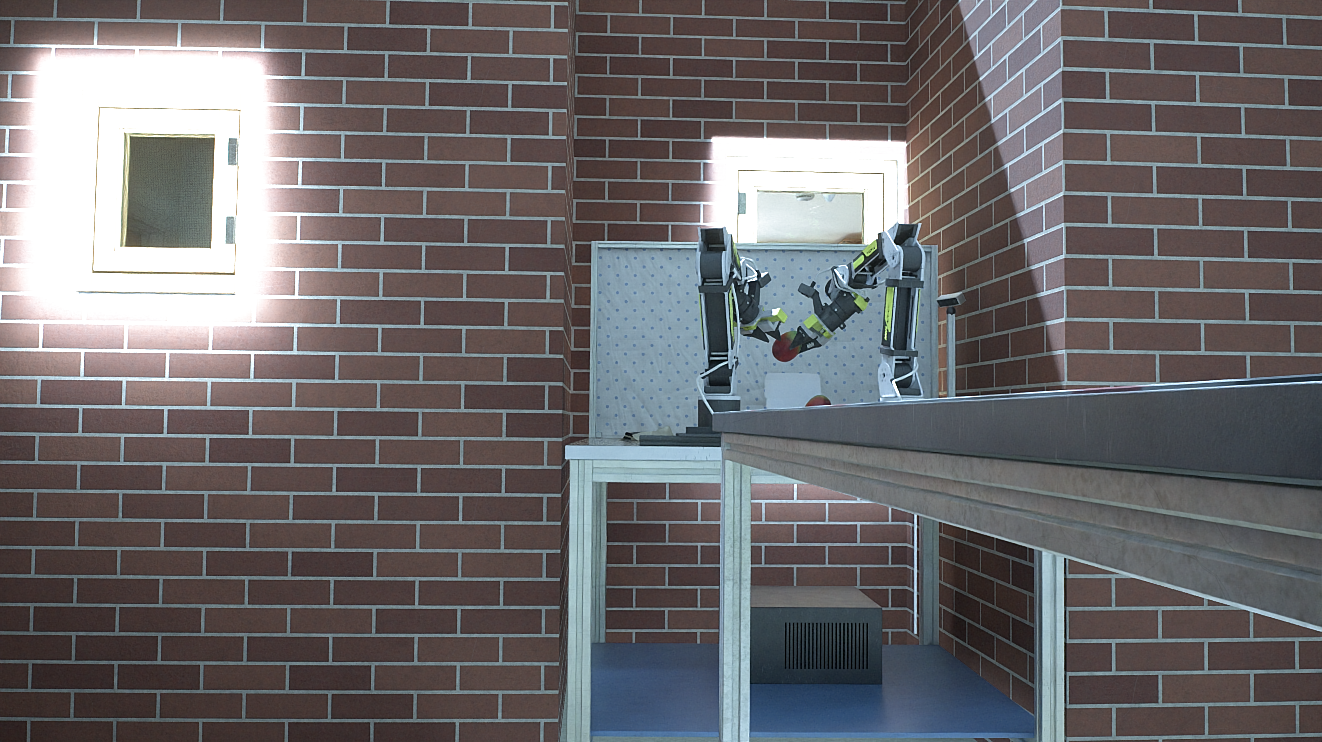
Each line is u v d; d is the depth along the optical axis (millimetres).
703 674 2814
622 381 3303
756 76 3795
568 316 3357
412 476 2842
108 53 2854
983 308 3021
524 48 2913
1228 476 259
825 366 3311
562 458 2950
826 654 2721
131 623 2786
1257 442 246
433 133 2889
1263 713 2468
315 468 2830
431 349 2861
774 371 3309
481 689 2825
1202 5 2543
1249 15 2548
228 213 2989
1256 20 2548
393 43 2895
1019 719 2402
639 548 3694
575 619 2253
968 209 3153
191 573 2801
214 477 2816
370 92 2885
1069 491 366
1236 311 2510
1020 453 383
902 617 3729
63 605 2780
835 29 3818
